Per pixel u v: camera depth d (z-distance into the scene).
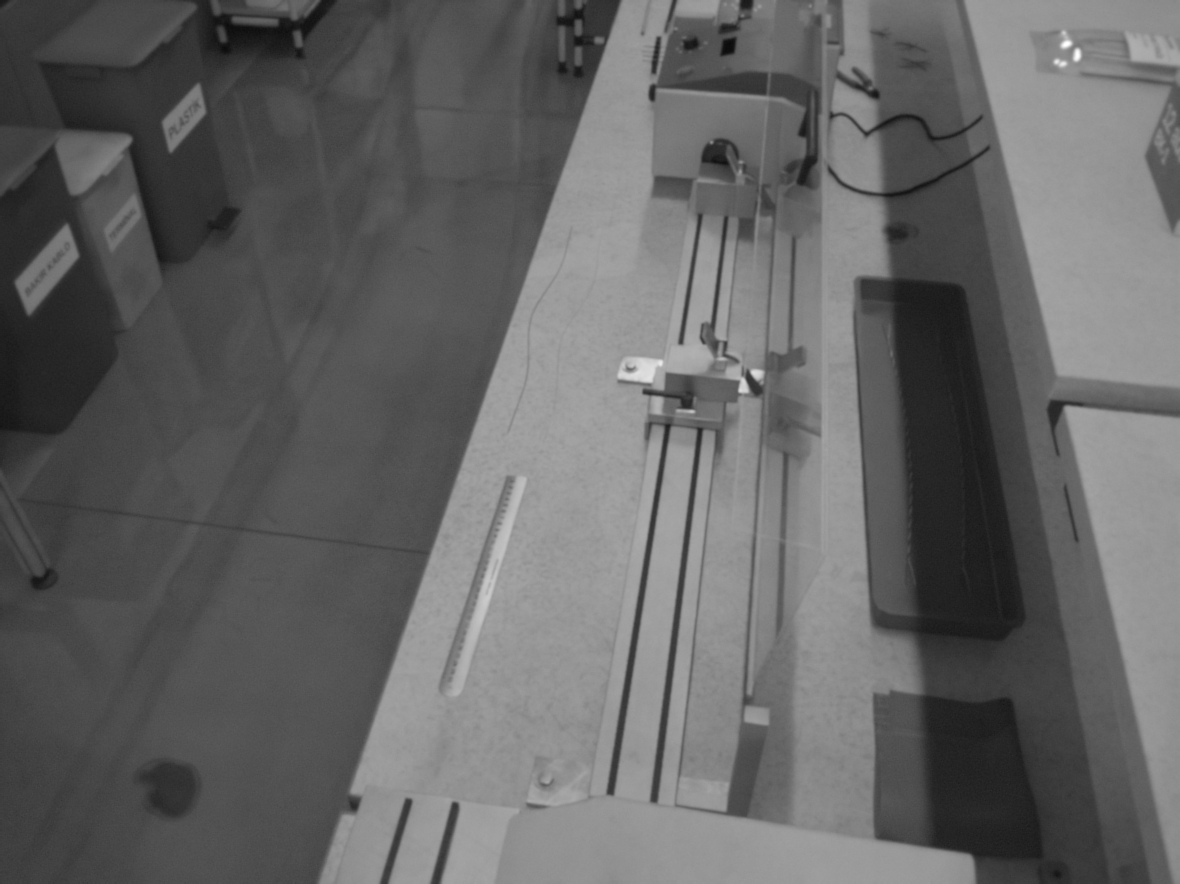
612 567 1.219
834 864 0.670
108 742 2.010
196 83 3.024
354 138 3.681
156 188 2.954
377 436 2.615
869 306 1.571
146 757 1.989
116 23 2.818
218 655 2.154
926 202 1.784
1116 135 0.742
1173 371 0.558
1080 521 0.496
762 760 1.046
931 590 1.193
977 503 1.289
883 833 0.977
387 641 2.182
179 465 2.540
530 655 1.133
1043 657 1.133
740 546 1.243
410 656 1.131
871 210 1.765
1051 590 1.197
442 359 2.827
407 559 2.337
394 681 1.109
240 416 2.665
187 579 2.293
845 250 1.680
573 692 1.100
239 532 2.390
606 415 1.402
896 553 1.232
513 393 1.433
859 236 1.709
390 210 3.350
